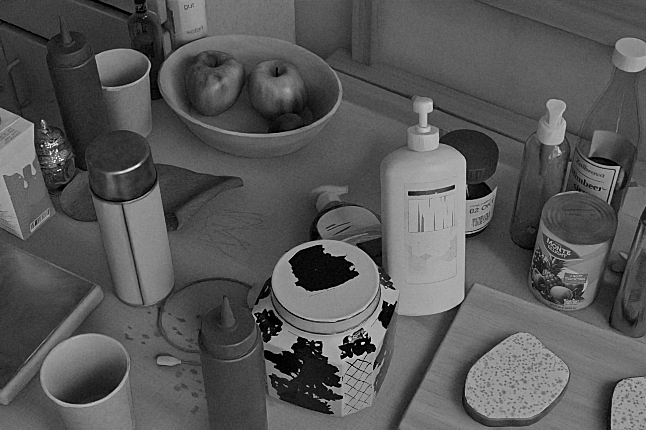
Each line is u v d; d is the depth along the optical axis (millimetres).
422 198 967
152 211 977
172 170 1202
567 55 1613
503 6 1548
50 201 1136
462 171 978
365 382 935
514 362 969
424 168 957
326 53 1918
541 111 1715
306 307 896
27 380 984
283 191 1179
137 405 973
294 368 922
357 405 955
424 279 1004
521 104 1730
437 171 959
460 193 985
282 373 937
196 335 1032
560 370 962
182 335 1033
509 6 1542
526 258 1103
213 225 1142
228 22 1694
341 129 1256
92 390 968
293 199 1170
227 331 818
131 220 967
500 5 1550
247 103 1280
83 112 1139
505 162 1638
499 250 1111
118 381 955
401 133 1250
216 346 811
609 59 1573
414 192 964
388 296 943
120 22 1591
